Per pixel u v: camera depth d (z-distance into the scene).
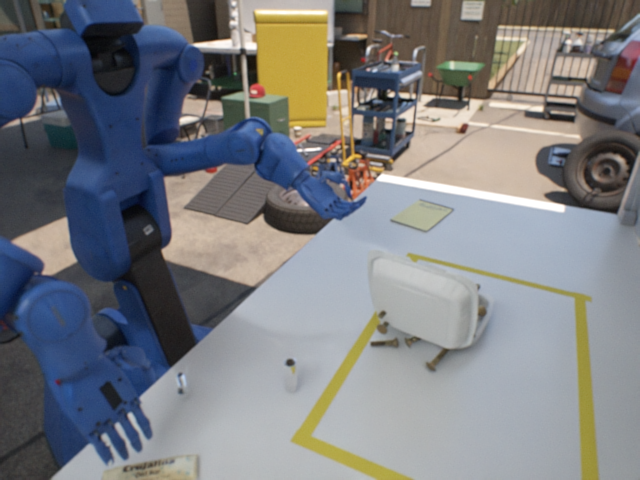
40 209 3.297
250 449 0.681
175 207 3.337
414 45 7.143
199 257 2.690
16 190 3.627
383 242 1.270
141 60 0.943
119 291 1.125
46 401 1.367
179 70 1.058
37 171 4.032
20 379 1.813
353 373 0.823
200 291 2.377
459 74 6.091
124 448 0.613
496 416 0.737
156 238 1.129
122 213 1.085
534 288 1.069
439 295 0.716
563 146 4.808
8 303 0.477
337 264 1.163
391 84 3.798
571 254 1.214
